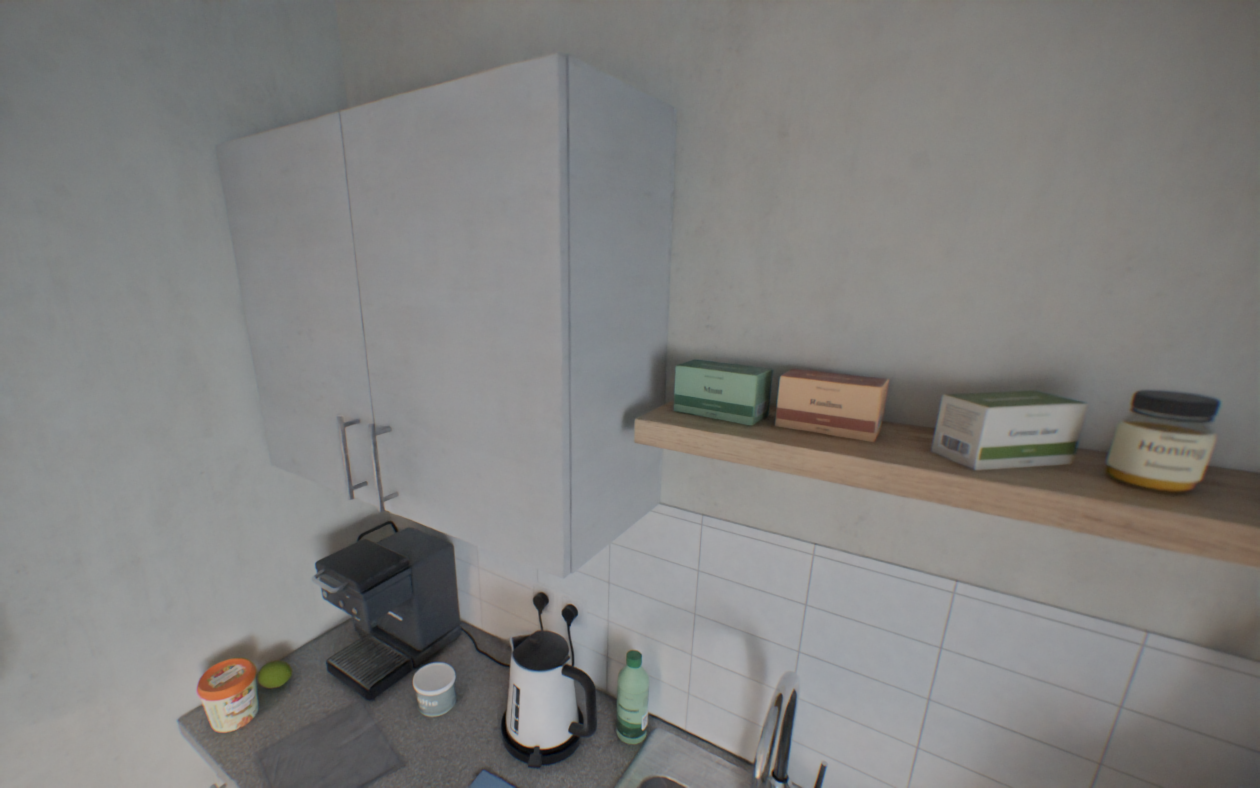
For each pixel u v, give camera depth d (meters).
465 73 1.097
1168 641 0.686
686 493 1.045
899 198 0.738
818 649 0.959
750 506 0.976
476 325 0.801
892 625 0.875
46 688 1.028
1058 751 0.785
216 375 1.180
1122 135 0.608
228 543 1.259
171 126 1.041
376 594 1.219
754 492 0.965
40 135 0.902
